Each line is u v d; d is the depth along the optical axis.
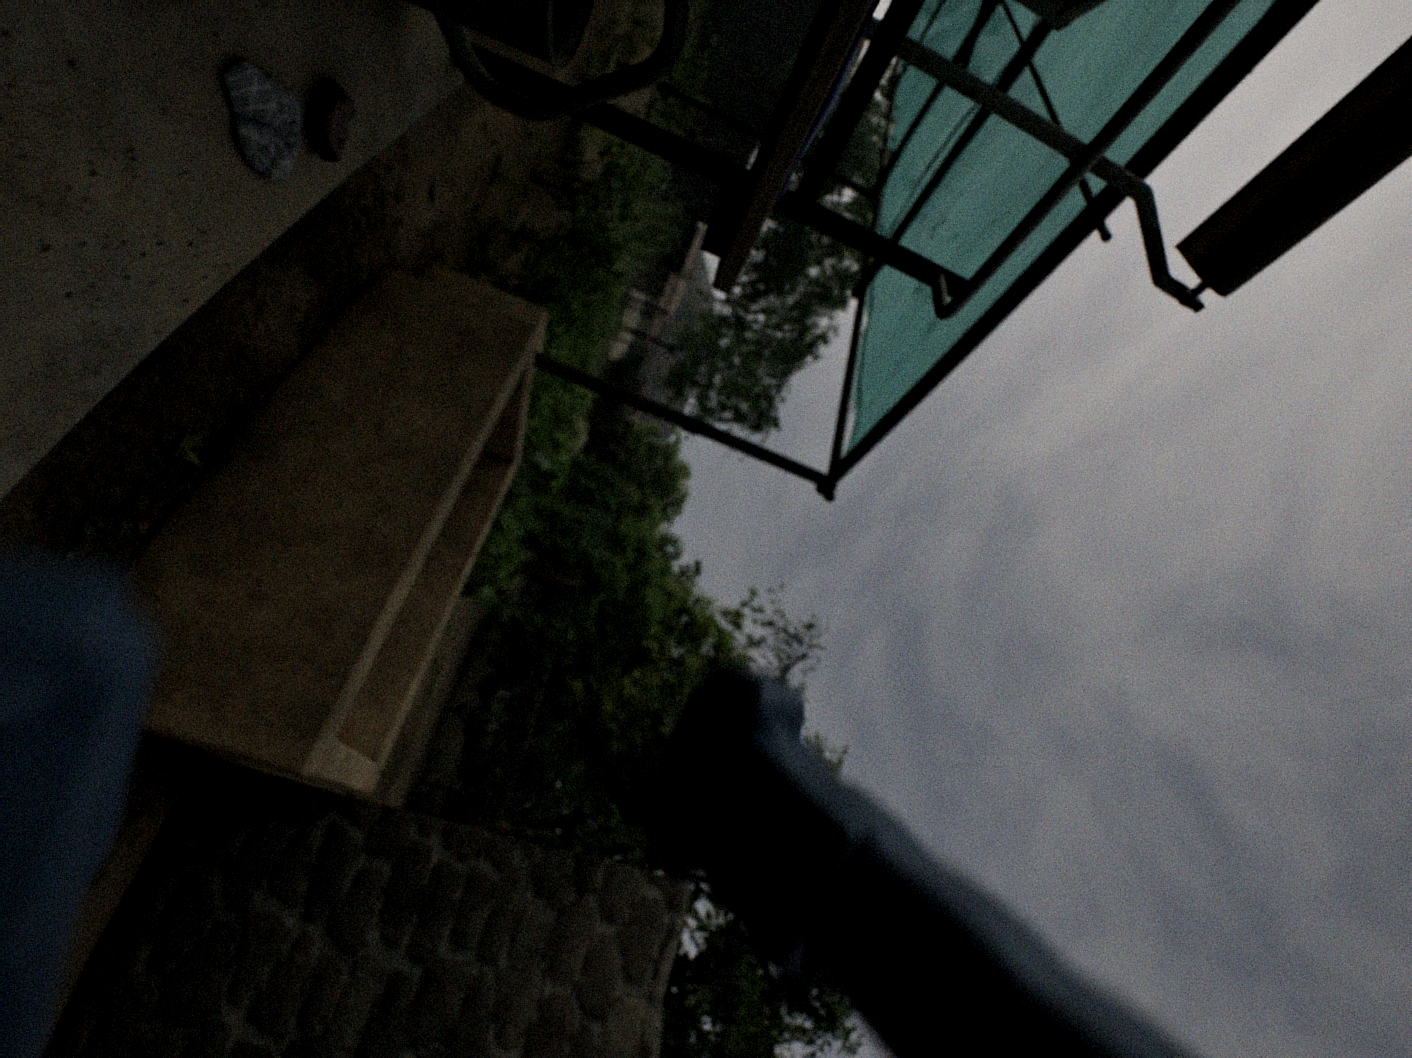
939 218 3.025
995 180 2.526
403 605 2.399
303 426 1.716
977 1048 0.056
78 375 0.310
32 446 0.296
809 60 0.424
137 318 0.337
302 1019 1.747
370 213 1.926
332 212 1.711
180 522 1.462
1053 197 0.516
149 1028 1.612
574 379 2.707
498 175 2.904
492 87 0.534
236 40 0.328
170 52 0.289
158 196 0.319
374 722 2.147
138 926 1.711
